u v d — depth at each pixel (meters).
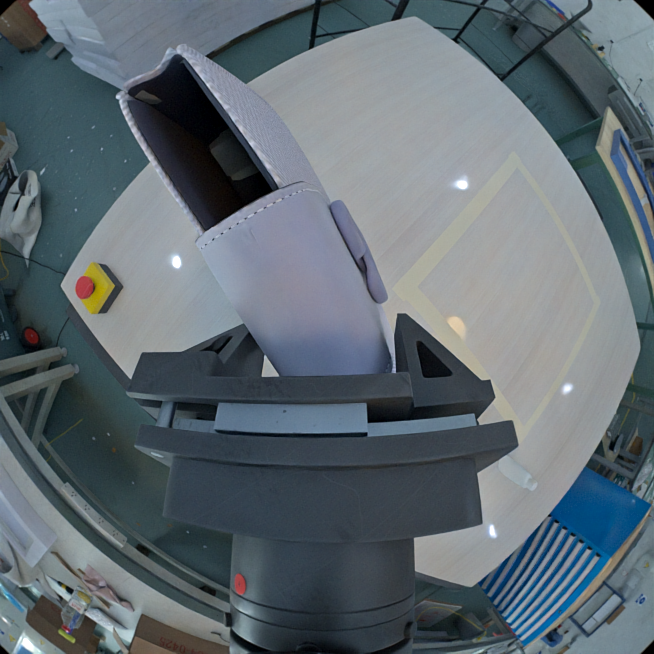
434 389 0.095
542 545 0.862
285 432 0.068
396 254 0.491
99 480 1.127
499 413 0.551
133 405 1.129
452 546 0.585
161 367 0.081
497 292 0.523
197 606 0.540
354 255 0.141
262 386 0.074
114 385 1.108
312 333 0.104
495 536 0.609
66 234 0.996
